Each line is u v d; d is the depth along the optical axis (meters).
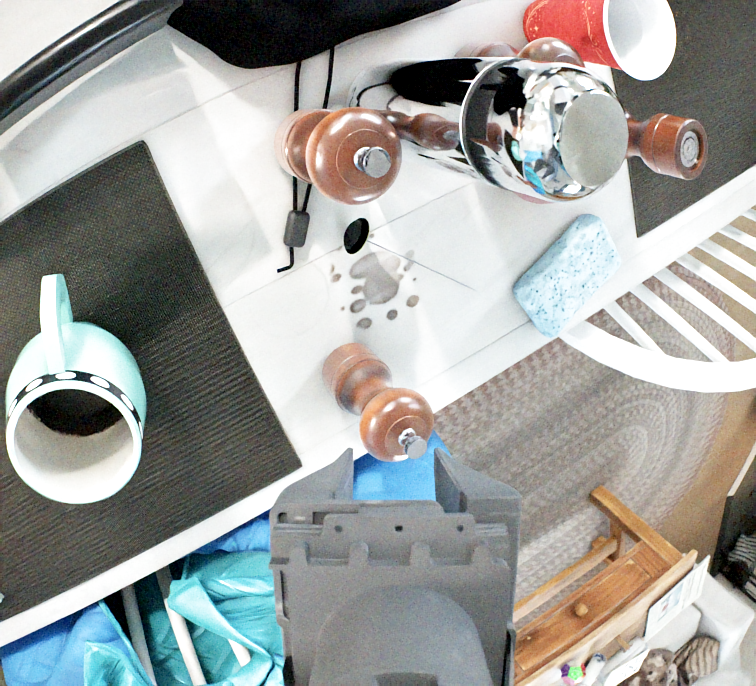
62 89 0.280
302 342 0.443
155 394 0.406
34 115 0.293
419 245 0.451
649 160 0.394
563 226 0.505
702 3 0.464
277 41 0.313
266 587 0.484
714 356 0.587
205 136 0.350
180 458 0.436
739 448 2.625
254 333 0.423
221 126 0.351
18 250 0.322
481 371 0.534
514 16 0.399
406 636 0.147
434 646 0.143
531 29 0.396
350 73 0.371
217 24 0.297
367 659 0.138
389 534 0.183
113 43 0.223
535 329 0.542
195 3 0.288
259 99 0.354
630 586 1.690
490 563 0.178
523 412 1.700
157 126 0.334
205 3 0.291
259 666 0.441
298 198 0.395
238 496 0.474
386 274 0.450
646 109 0.489
